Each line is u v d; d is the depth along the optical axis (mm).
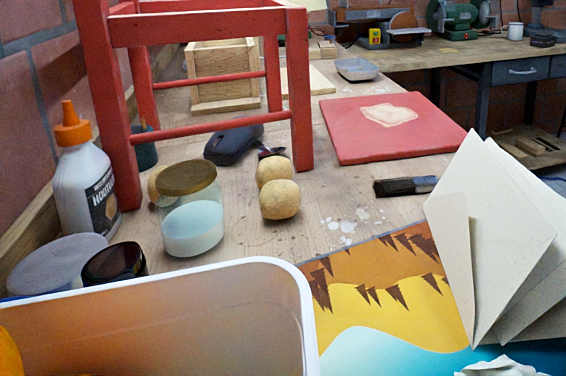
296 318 172
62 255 313
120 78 436
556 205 339
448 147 584
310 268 365
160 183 370
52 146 467
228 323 180
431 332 299
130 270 186
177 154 598
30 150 415
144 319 170
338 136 621
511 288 276
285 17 480
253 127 605
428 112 717
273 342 185
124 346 170
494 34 2128
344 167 550
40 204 395
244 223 433
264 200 418
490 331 295
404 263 369
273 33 479
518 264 279
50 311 160
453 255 347
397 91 882
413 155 574
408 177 500
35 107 433
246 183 514
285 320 178
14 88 397
